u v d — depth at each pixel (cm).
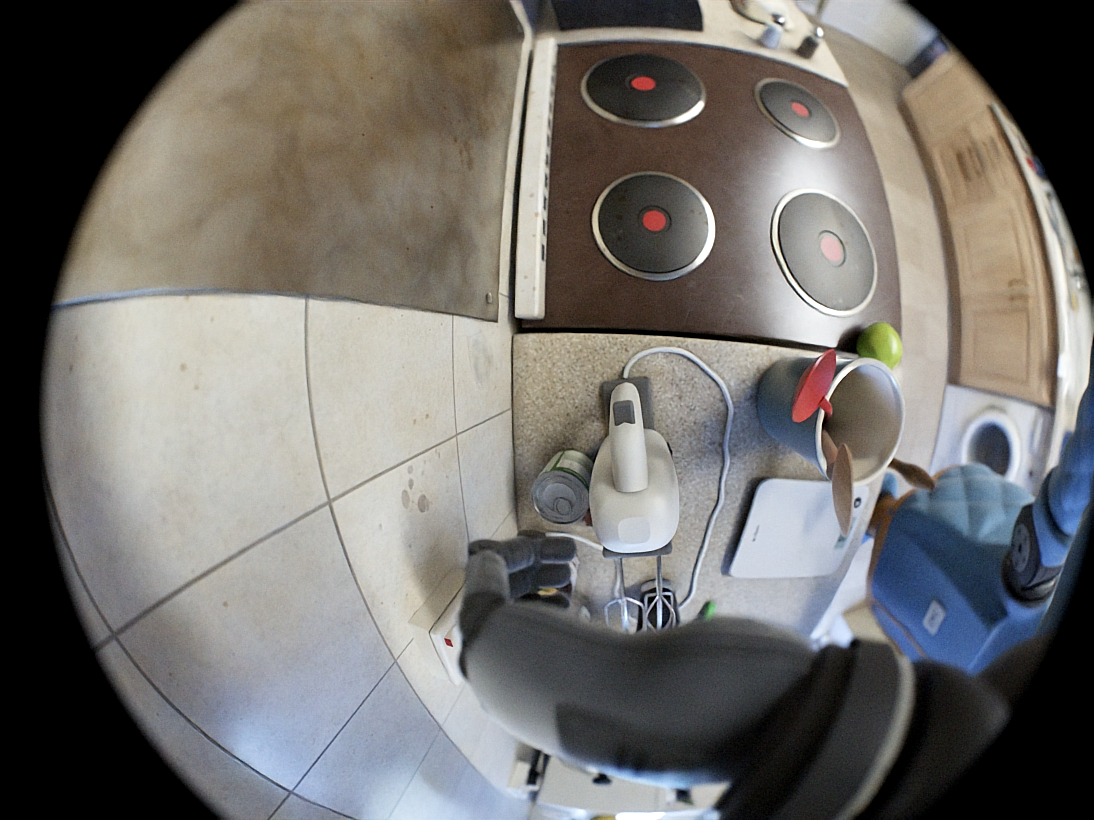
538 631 6.8
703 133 28.2
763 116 24.9
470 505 31.0
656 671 5.1
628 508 21.6
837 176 24.7
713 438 36.9
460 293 25.5
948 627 13.7
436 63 12.3
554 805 35.2
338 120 8.1
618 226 33.4
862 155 21.7
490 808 24.5
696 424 37.0
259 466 9.1
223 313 6.6
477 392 31.6
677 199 31.1
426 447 23.2
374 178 12.7
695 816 43.9
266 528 9.1
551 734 5.5
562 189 34.1
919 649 19.0
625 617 28.7
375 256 14.9
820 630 132.7
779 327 32.7
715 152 28.7
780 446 35.2
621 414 22.3
